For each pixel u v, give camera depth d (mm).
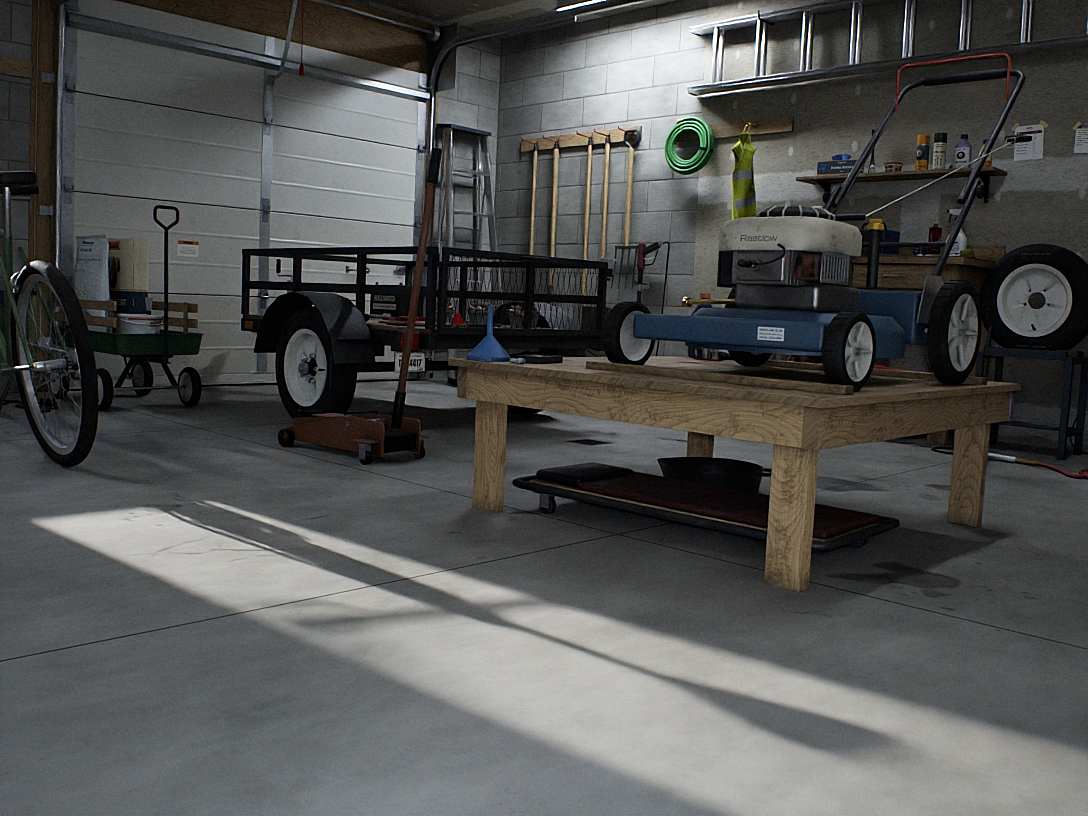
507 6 6508
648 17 6390
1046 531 2787
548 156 7062
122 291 4919
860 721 1413
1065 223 4683
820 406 1963
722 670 1600
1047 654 1729
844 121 5468
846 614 1930
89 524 2371
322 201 6323
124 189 5395
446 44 6711
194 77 5618
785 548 2096
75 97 5148
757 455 4073
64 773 1145
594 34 6716
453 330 3994
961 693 1533
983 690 1548
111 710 1330
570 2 6276
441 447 3906
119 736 1253
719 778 1223
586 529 2582
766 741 1336
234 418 4502
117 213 5381
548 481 2812
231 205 5870
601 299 4638
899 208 5268
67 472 3015
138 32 5310
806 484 2056
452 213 6892
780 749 1312
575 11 5908
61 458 3079
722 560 2322
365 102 6482
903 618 1917
